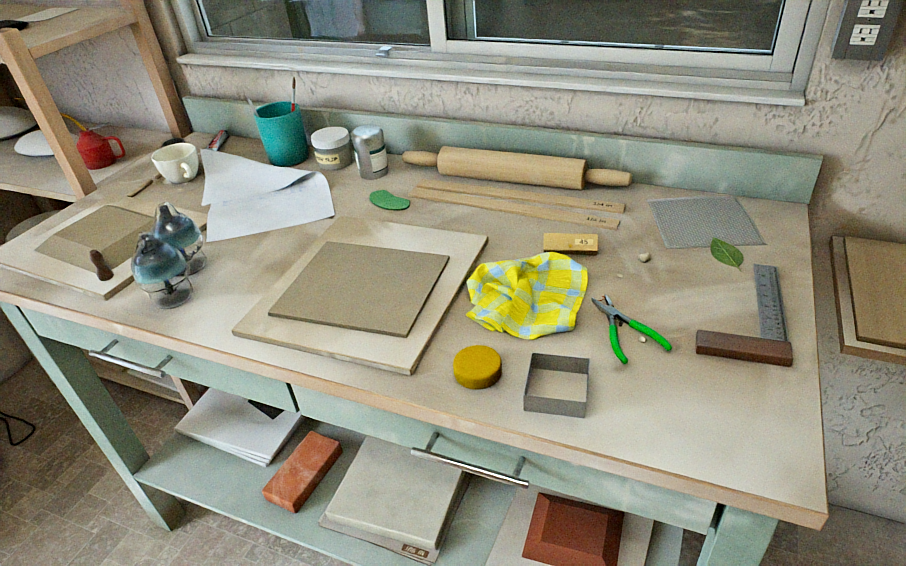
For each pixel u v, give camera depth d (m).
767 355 0.792
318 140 1.305
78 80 1.694
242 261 1.083
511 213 1.146
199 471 1.485
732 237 1.032
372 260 1.019
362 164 1.278
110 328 0.988
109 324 0.981
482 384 0.794
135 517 1.691
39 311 1.054
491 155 1.216
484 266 0.976
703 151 1.113
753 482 0.664
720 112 1.098
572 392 0.787
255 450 1.475
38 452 1.900
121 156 1.501
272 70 1.420
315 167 1.362
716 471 0.679
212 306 0.986
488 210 1.160
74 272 1.071
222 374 0.999
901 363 0.908
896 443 1.383
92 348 1.133
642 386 0.786
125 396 2.069
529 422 0.753
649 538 1.254
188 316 0.969
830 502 1.572
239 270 1.062
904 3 0.904
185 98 1.527
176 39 1.483
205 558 1.580
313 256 1.056
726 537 0.758
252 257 1.091
